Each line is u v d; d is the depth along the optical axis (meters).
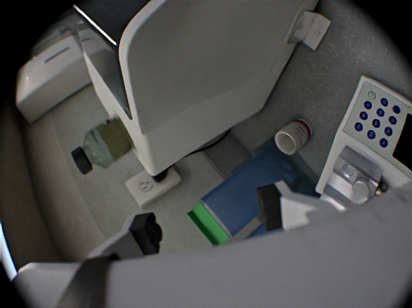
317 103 0.289
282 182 0.098
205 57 0.160
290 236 0.052
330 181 0.225
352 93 0.225
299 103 0.319
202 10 0.108
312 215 0.068
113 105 0.230
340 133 0.204
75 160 0.219
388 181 0.173
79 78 0.507
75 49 0.464
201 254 0.055
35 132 0.469
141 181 0.452
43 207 0.401
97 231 0.416
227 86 0.230
